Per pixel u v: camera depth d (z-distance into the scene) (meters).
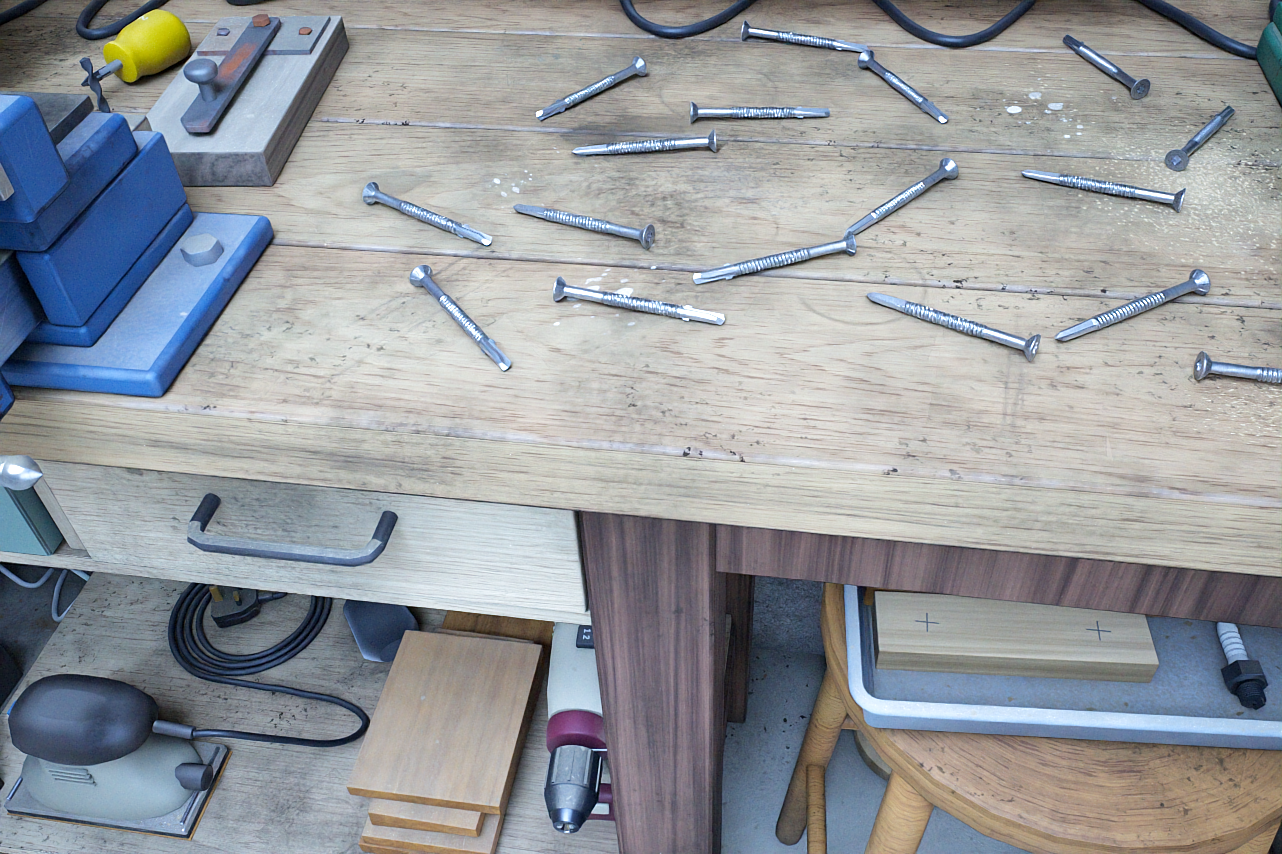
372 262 0.550
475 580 0.613
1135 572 0.534
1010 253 0.537
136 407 0.481
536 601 0.618
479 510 0.571
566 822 0.824
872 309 0.509
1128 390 0.464
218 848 1.025
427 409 0.471
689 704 0.666
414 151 0.627
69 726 0.967
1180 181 0.576
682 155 0.613
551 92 0.672
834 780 1.287
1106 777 0.617
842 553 0.557
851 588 0.667
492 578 0.609
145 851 1.026
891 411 0.460
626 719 0.689
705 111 0.632
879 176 0.591
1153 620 0.686
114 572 0.673
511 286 0.532
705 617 0.604
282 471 0.495
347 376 0.488
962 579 0.557
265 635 1.198
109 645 1.195
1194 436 0.443
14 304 0.460
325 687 1.147
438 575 0.615
